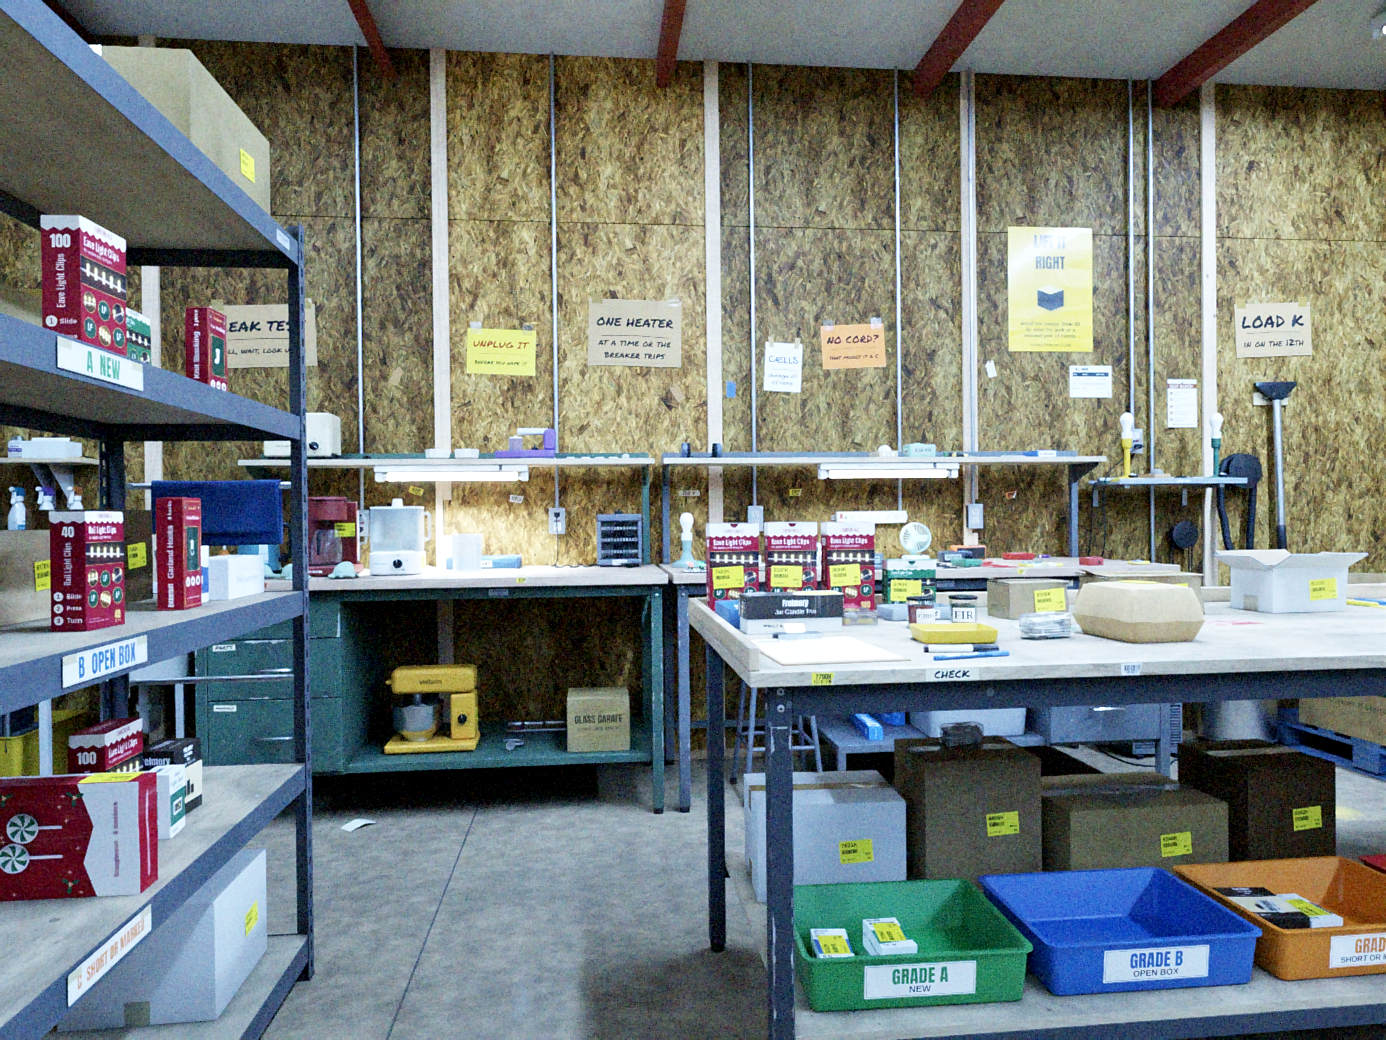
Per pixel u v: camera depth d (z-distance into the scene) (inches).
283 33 149.69
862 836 79.16
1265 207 171.87
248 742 124.51
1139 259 169.22
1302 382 172.92
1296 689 62.04
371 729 142.59
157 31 148.66
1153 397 168.57
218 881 74.98
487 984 83.45
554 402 156.79
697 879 107.08
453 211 155.76
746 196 161.20
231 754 124.29
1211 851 82.52
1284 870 76.77
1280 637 68.98
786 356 162.09
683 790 130.93
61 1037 68.79
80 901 54.66
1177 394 170.07
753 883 81.75
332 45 153.44
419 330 155.28
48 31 45.35
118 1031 69.52
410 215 155.00
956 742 85.81
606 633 159.04
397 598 126.64
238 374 152.16
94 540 56.01
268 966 79.42
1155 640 66.87
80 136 59.35
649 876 108.13
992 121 165.99
